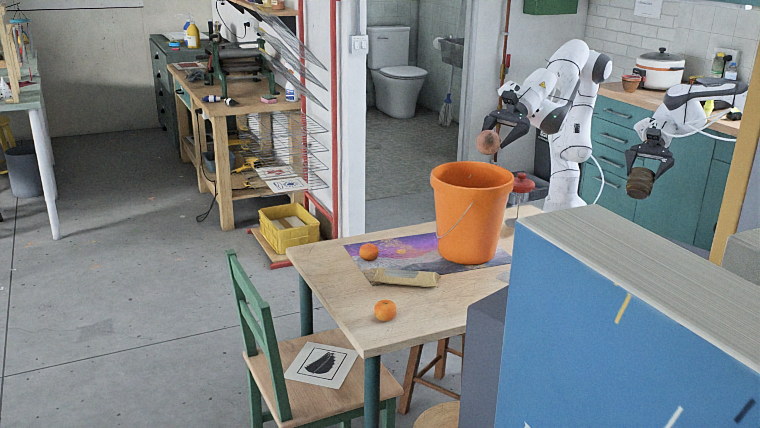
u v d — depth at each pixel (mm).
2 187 4738
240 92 4234
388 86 6506
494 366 1098
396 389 2025
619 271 150
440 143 5873
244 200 4593
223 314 3245
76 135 5922
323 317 3236
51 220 3921
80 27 5640
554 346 170
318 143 3708
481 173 2238
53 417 2550
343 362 2142
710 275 149
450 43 5647
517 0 4441
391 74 6371
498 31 4466
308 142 4099
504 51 4480
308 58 3865
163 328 3124
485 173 2232
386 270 2040
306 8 3768
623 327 147
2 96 3670
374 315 1866
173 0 5870
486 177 2234
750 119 408
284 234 3728
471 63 4466
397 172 5158
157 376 2792
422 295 1972
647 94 3704
